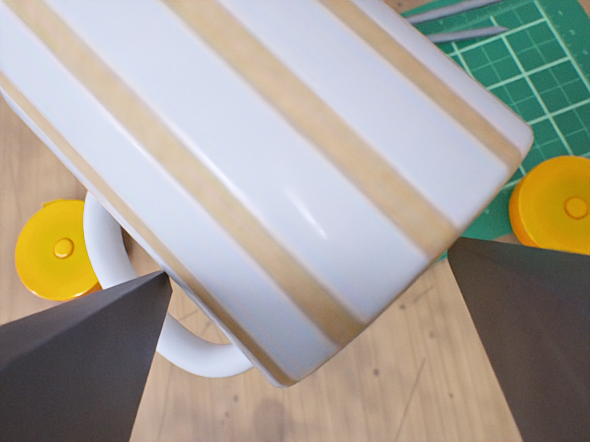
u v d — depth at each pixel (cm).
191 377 21.6
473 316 8.9
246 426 20.8
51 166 24.8
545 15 24.4
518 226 20.9
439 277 21.8
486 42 24.3
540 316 5.9
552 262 6.8
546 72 23.6
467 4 22.2
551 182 20.8
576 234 20.1
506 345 7.3
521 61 23.8
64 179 24.6
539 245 20.2
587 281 5.7
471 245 8.9
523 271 6.5
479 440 20.0
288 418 20.8
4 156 25.2
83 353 7.0
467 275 9.0
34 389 5.8
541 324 5.9
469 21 24.7
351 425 20.5
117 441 7.7
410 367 20.9
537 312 6.0
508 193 22.2
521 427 7.1
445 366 20.8
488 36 24.0
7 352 5.8
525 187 20.8
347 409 20.7
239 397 21.2
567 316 5.2
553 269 6.4
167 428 21.1
